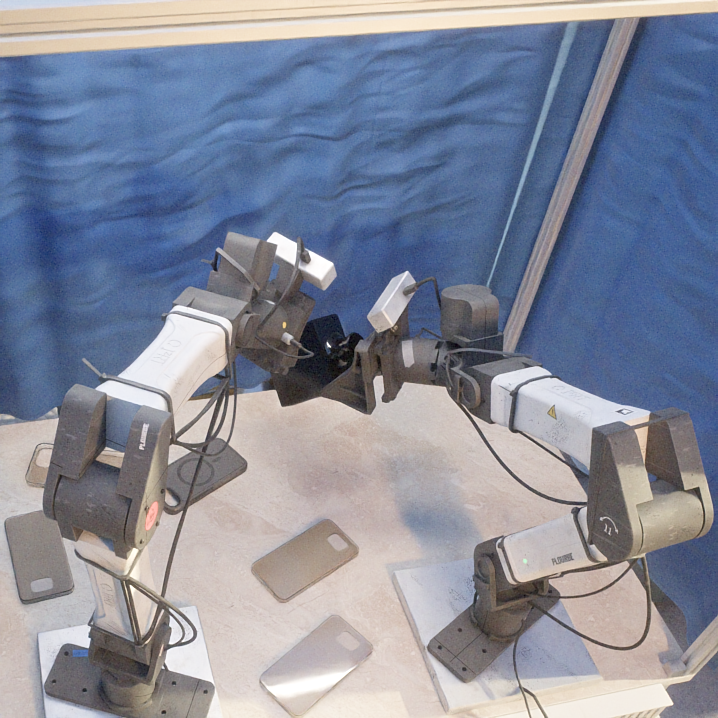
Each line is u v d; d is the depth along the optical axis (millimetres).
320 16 387
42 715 1064
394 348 1085
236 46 1024
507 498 1311
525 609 1087
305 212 1211
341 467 1337
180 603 1172
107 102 1035
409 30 396
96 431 750
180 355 811
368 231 1259
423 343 1076
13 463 1316
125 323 1290
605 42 1108
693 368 1090
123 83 1023
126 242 1186
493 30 1069
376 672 1119
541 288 1385
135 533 741
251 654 1128
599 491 812
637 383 1192
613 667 1137
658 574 1212
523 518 1287
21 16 356
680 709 2113
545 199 1277
